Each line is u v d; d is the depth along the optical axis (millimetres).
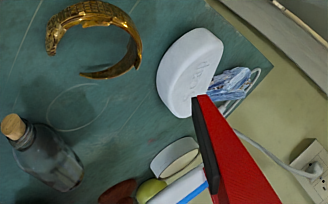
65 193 303
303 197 372
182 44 188
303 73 387
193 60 184
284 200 393
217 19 212
